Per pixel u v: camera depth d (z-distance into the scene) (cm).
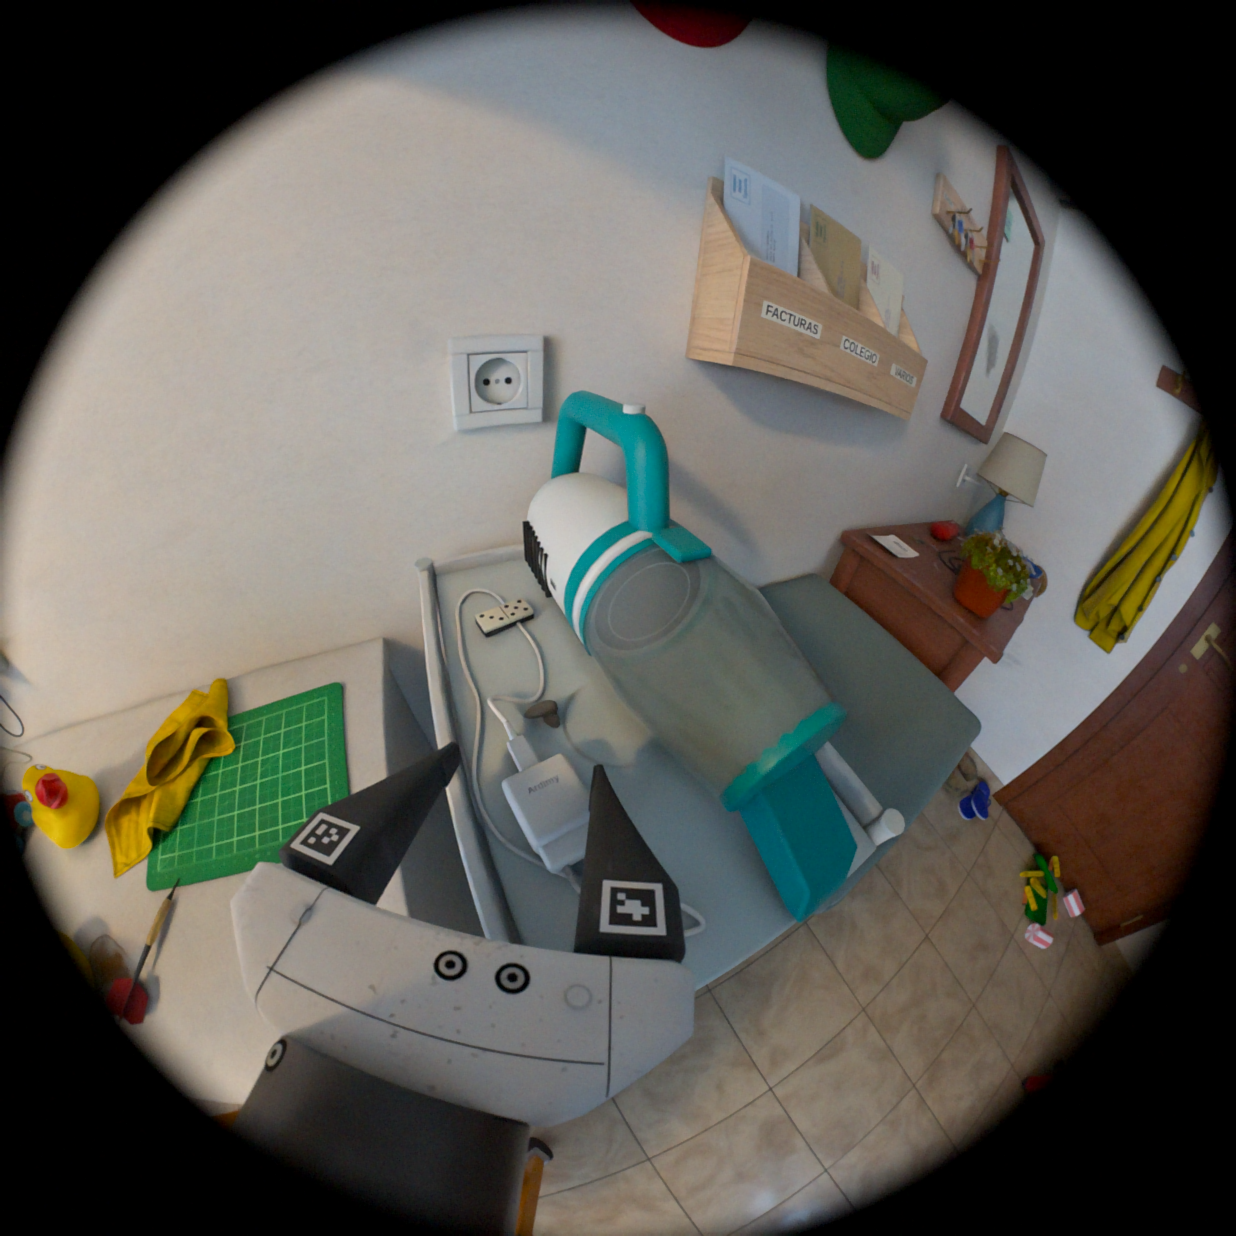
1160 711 36.6
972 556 42.8
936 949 62.3
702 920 14.0
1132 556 39.8
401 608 37.2
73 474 9.7
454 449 29.4
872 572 60.2
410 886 21.0
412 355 22.5
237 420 18.1
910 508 74.0
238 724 25.9
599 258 22.5
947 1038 40.0
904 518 75.6
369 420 24.3
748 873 16.2
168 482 16.9
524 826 15.5
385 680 33.9
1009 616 47.5
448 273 19.2
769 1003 60.3
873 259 27.3
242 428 18.7
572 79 9.3
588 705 23.9
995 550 38.9
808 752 15.0
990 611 43.4
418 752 43.4
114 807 13.8
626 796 19.4
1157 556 32.2
